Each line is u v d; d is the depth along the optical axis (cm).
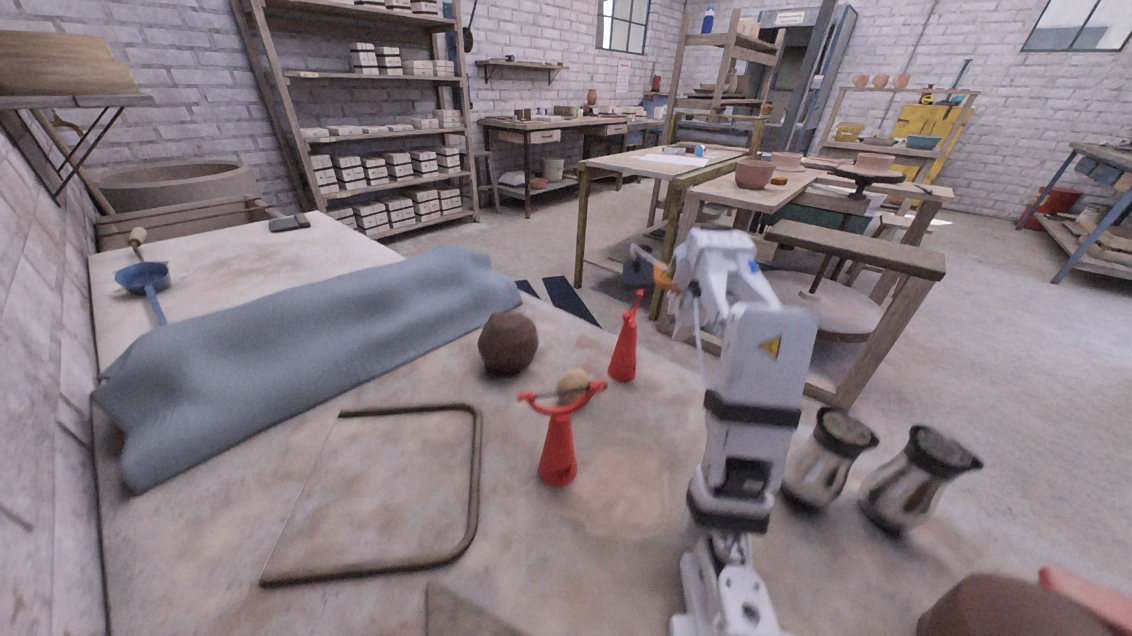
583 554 34.9
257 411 45.2
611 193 469.5
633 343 52.7
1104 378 179.6
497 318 53.6
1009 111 384.6
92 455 43.5
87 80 90.1
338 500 38.8
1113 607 26.7
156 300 71.8
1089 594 27.5
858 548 35.8
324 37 248.2
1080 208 378.6
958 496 124.6
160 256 97.5
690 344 195.3
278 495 39.1
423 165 300.3
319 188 252.3
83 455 41.2
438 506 38.6
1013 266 299.3
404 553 34.6
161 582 32.0
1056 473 132.8
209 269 91.5
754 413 25.9
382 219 292.3
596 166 196.2
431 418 48.7
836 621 30.8
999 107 388.0
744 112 517.7
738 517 28.4
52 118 180.4
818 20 195.6
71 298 66.9
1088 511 120.5
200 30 206.0
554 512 38.3
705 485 29.1
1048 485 128.6
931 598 32.3
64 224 94.9
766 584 33.1
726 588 26.3
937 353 194.4
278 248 103.7
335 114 270.4
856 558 35.1
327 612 30.6
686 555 33.0
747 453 26.8
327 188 255.8
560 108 417.8
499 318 53.4
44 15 167.8
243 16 212.5
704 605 29.8
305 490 39.7
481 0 317.1
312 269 92.7
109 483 39.6
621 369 54.5
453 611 30.4
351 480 40.8
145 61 195.5
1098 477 131.6
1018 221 397.7
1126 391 171.7
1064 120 363.9
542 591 32.3
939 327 216.5
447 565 33.9
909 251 132.9
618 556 34.8
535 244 313.6
